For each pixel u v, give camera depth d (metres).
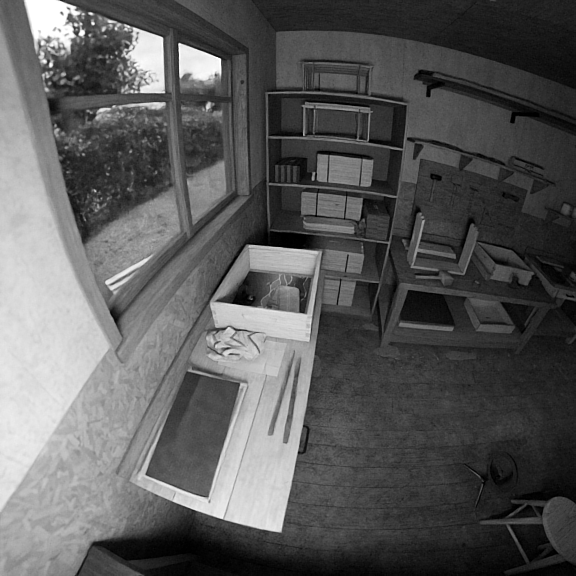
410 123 1.699
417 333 2.035
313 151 2.021
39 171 0.303
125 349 0.612
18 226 0.285
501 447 1.216
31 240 0.318
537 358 1.801
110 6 0.338
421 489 1.126
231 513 0.530
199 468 0.615
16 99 0.217
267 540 0.954
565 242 1.777
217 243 1.220
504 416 1.410
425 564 0.753
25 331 0.316
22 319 0.310
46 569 0.246
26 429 0.291
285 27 1.333
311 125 1.888
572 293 1.513
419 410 1.611
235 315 1.077
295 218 2.219
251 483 0.614
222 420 0.760
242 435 0.749
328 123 1.851
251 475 0.636
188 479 0.580
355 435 1.512
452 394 1.677
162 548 0.688
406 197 2.089
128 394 0.640
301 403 0.852
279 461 0.678
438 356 2.007
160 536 0.692
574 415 1.226
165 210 4.817
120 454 0.567
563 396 1.394
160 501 0.740
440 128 1.646
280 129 1.924
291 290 1.330
